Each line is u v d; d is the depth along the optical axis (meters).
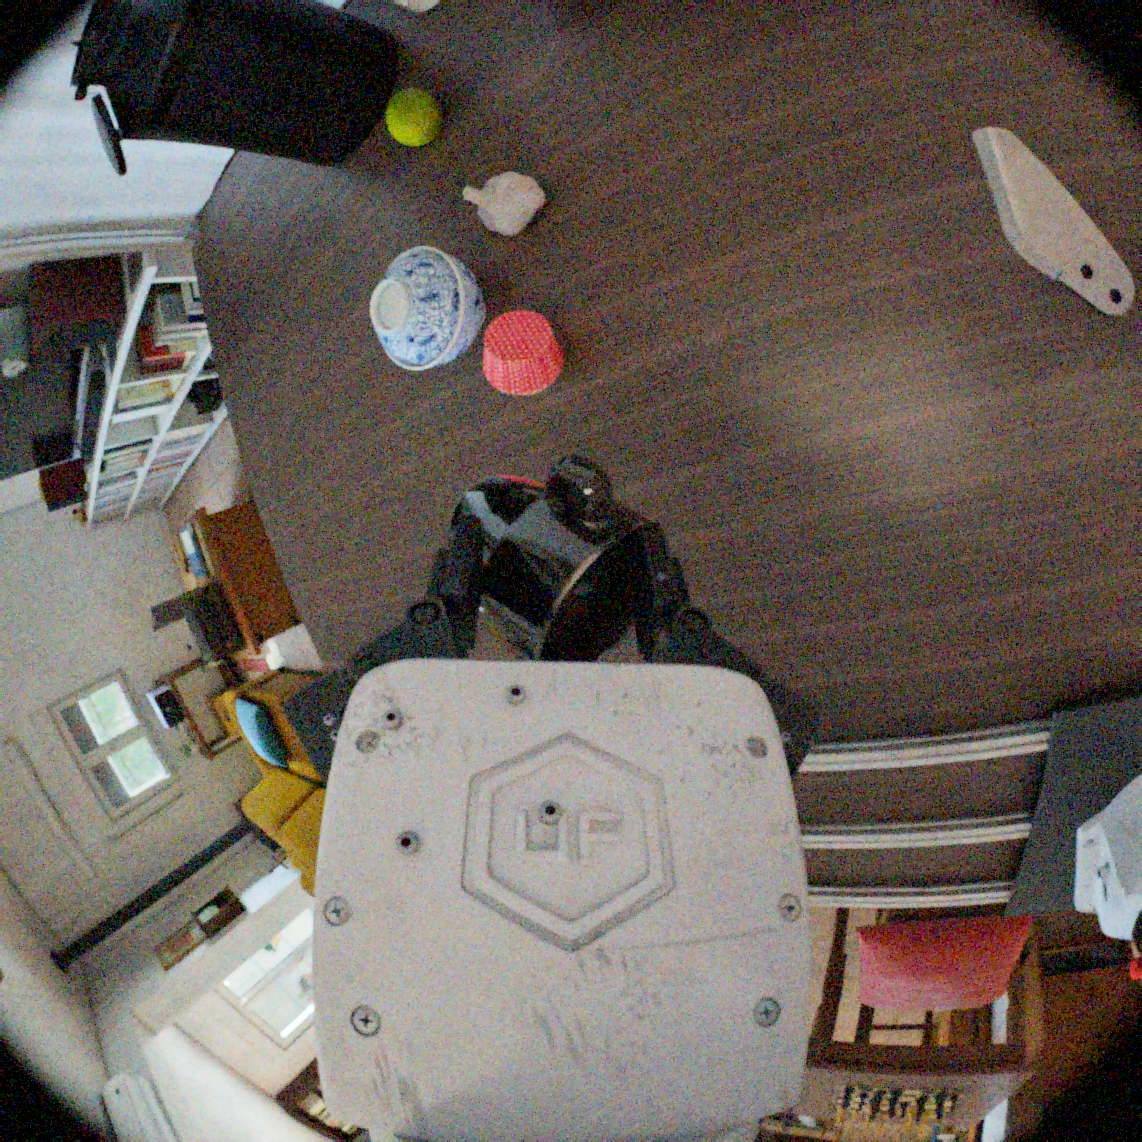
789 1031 0.054
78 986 1.593
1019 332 0.220
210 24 0.183
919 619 0.325
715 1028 0.055
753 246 0.296
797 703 0.127
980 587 0.291
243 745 3.729
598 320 0.377
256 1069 2.627
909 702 0.348
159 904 2.656
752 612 0.399
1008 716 0.301
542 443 0.446
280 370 0.621
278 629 2.231
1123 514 0.210
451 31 0.315
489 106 0.338
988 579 0.286
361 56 0.315
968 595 0.298
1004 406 0.244
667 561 0.153
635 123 0.293
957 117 0.179
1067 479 0.232
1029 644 0.278
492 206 0.332
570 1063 0.051
